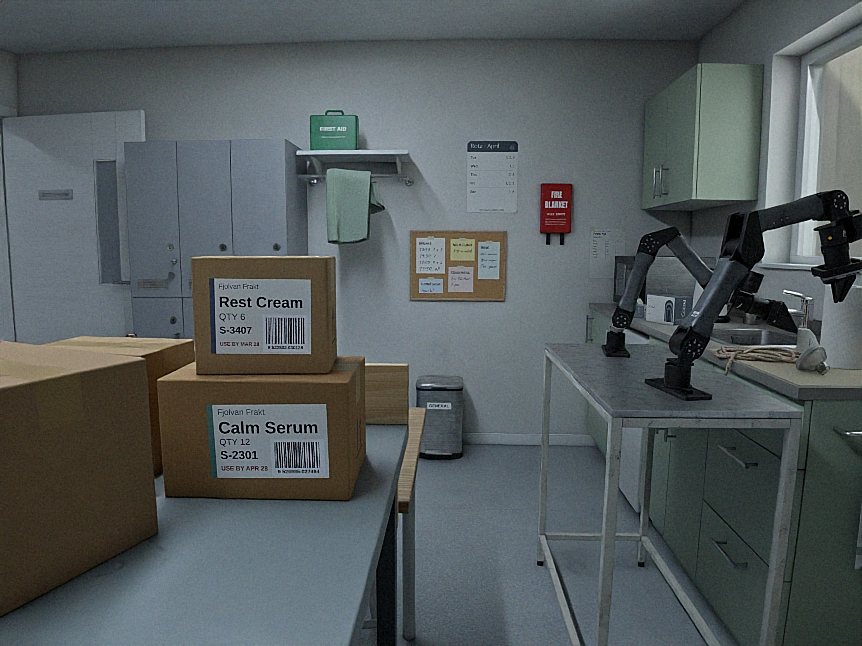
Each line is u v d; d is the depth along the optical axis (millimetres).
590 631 1798
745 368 1564
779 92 2478
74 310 3444
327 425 700
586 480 3019
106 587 518
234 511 681
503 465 3236
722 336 2299
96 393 544
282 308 716
